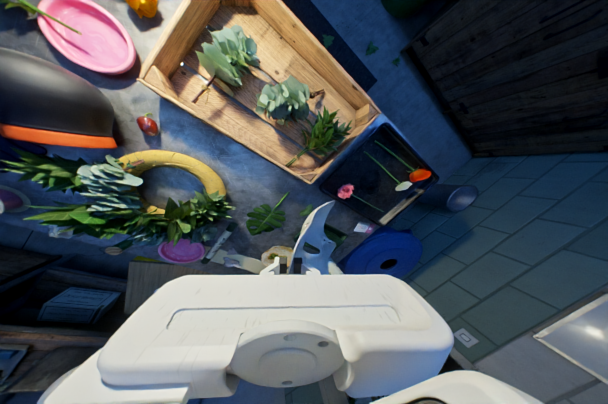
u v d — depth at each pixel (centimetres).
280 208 53.0
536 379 73.5
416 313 10.2
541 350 77.0
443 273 123.6
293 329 7.9
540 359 75.8
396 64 116.1
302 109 36.4
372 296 11.9
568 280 83.7
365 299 11.6
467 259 118.6
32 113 23.8
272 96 32.2
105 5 28.2
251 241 56.2
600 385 64.0
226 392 8.0
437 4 106.3
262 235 56.1
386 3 98.7
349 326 9.3
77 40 28.8
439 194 137.9
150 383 7.2
